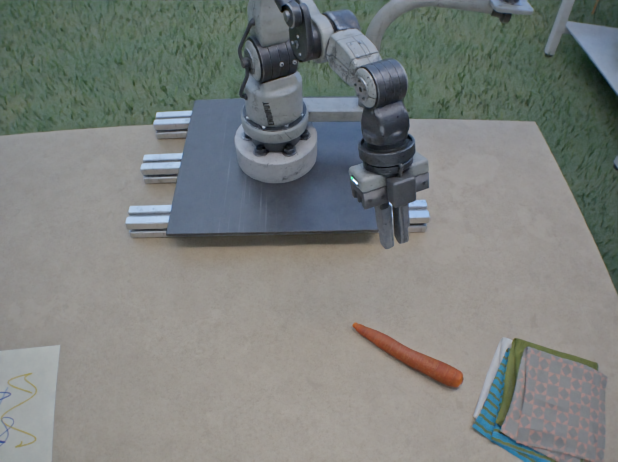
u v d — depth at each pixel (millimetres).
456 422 587
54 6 2995
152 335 664
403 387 619
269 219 738
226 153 832
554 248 763
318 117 778
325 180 791
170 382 620
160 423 584
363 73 410
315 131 801
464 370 633
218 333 668
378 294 709
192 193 772
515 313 687
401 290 714
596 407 583
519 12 579
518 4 584
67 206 817
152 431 577
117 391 609
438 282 722
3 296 697
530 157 903
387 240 516
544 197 836
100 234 778
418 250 760
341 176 797
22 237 772
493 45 2599
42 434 564
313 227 729
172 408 598
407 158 446
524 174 872
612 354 639
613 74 2114
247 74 667
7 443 552
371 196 468
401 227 513
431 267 740
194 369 633
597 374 604
